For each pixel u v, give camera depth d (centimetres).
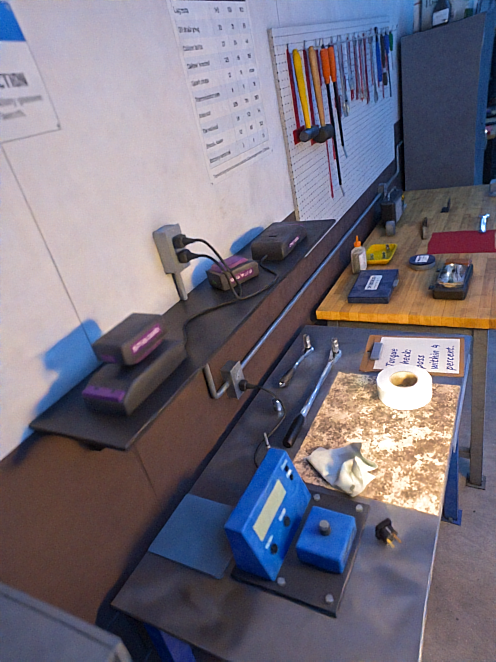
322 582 95.1
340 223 232.3
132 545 112.2
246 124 146.2
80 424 82.0
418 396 132.7
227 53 134.5
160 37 109.8
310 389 152.4
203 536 111.2
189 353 96.1
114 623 108.5
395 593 91.8
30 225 83.3
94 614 103.2
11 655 62.6
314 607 91.9
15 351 82.2
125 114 101.5
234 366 141.2
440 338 162.8
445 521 201.4
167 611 97.8
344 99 207.3
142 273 108.9
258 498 99.2
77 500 96.6
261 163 156.4
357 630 87.5
